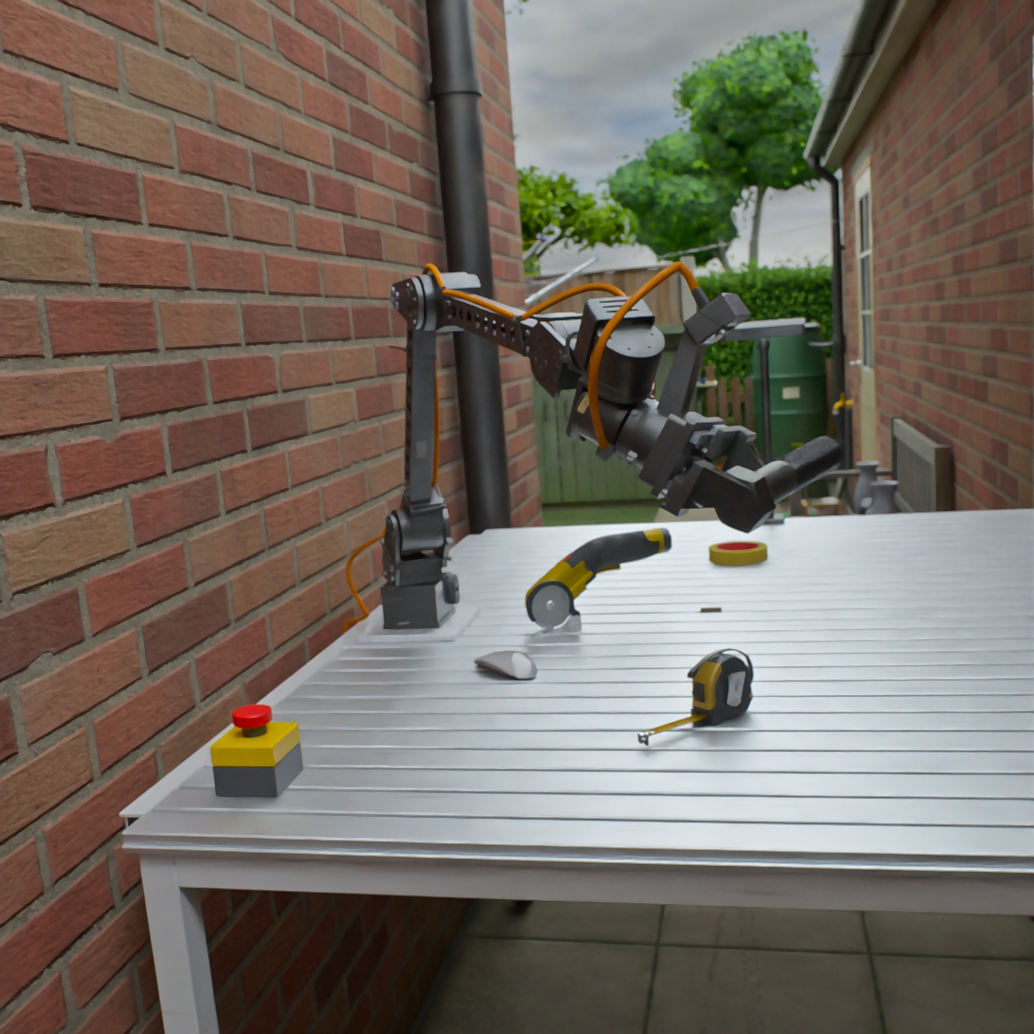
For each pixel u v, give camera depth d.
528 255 4.825
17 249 1.072
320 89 1.869
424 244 2.443
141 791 1.251
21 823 1.046
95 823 1.162
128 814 1.072
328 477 1.841
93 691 1.169
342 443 1.909
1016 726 1.112
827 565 1.885
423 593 1.617
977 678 1.267
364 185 2.070
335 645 1.626
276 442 1.644
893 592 1.673
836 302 7.303
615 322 0.842
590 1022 2.137
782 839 0.911
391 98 2.250
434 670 1.462
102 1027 1.159
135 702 1.247
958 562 1.834
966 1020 2.052
